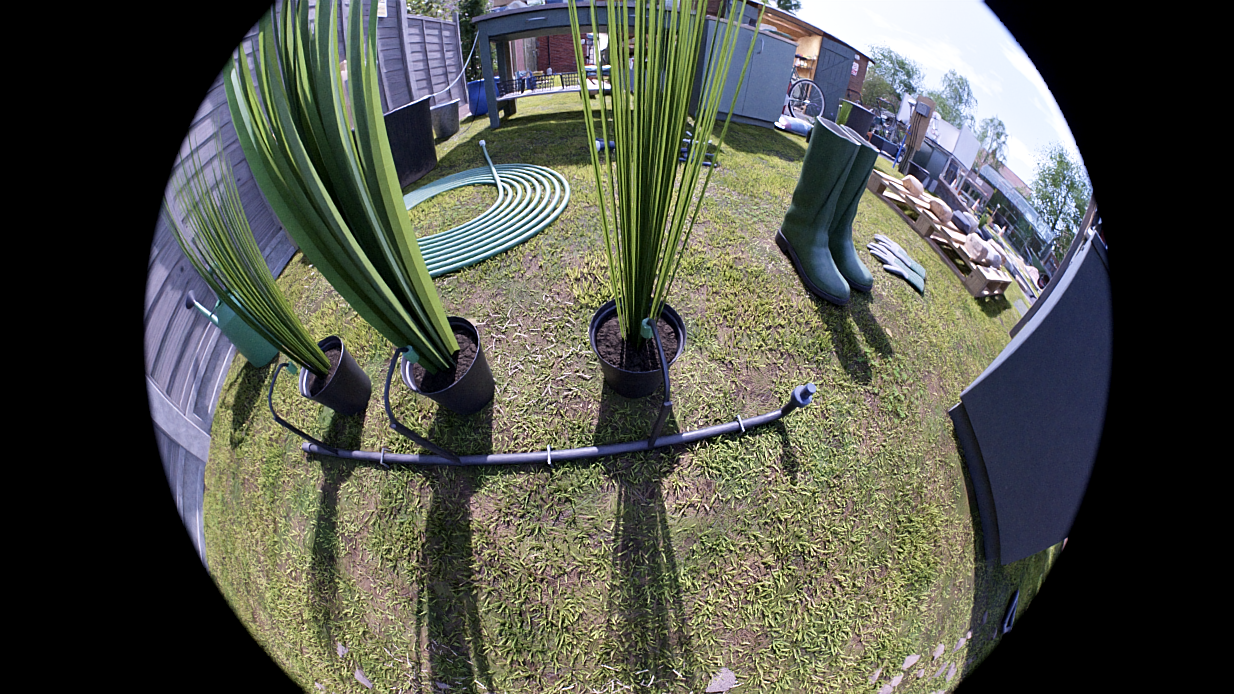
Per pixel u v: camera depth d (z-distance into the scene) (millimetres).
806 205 580
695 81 1672
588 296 565
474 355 362
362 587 190
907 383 456
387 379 224
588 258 623
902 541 253
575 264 627
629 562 292
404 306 259
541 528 313
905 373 472
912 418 403
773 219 819
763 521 317
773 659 182
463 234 679
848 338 529
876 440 384
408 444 353
